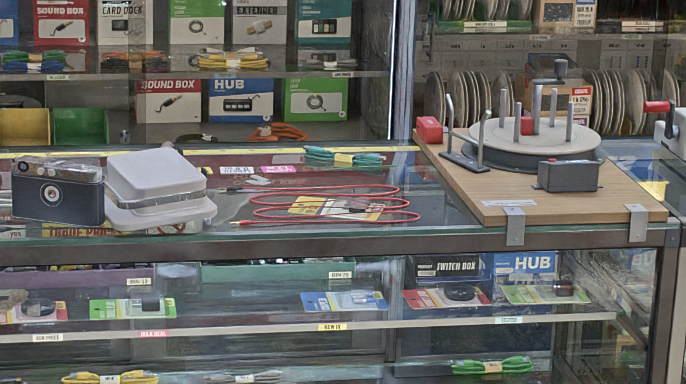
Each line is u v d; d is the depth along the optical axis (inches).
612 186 104.99
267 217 98.93
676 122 110.60
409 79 156.98
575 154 108.08
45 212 96.46
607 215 99.91
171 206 96.24
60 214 96.22
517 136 108.77
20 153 109.92
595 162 103.18
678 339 103.33
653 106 109.14
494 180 105.34
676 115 110.57
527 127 110.44
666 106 109.31
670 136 109.98
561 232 99.56
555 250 100.10
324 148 113.62
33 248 93.78
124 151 111.22
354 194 103.69
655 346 103.18
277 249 96.52
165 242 95.14
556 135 110.90
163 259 95.42
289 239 96.47
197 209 96.80
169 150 101.94
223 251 95.94
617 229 100.23
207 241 95.59
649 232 100.65
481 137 106.41
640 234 100.48
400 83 157.00
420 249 98.20
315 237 96.82
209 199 98.58
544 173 103.59
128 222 95.17
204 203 97.13
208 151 111.92
